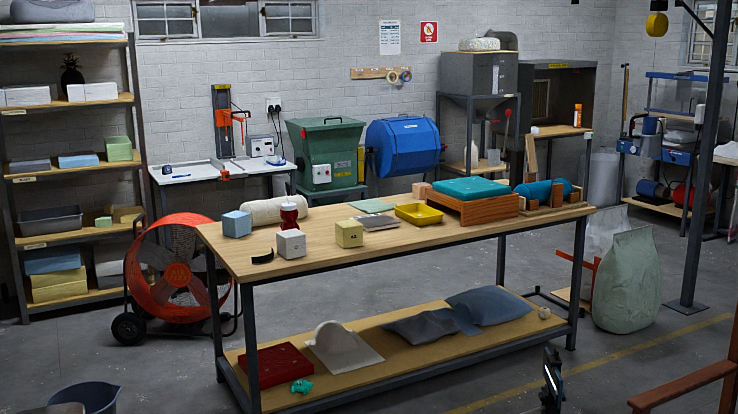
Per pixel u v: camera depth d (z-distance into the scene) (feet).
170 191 15.846
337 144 15.853
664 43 19.991
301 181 16.447
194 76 15.454
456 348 10.848
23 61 13.643
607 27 21.502
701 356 11.519
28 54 13.656
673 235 18.287
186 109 15.553
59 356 11.903
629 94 21.506
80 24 12.438
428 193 10.809
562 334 11.597
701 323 12.812
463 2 18.562
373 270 16.001
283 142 16.959
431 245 9.498
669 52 19.876
